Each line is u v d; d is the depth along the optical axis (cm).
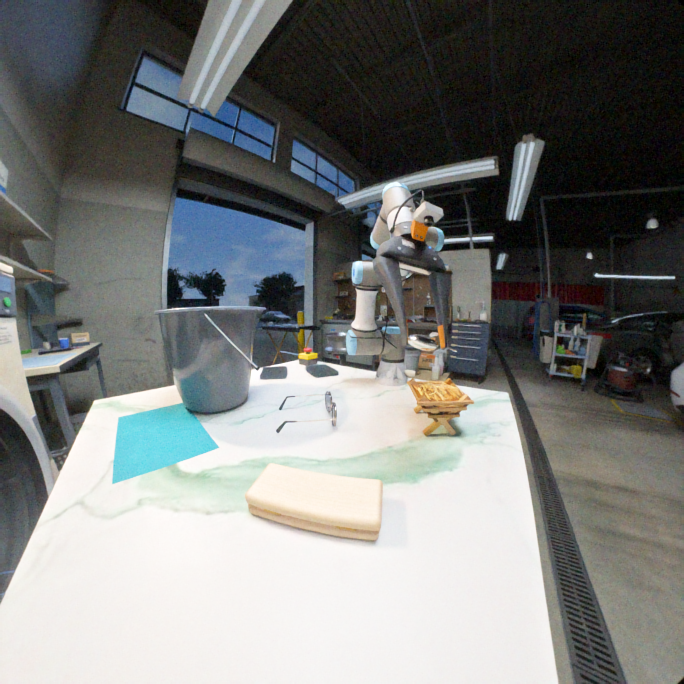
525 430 139.0
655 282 377.7
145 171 158.5
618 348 196.0
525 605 7.3
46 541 8.0
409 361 182.9
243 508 21.5
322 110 285.7
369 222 504.6
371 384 75.2
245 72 203.0
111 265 156.5
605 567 27.8
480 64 161.3
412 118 320.1
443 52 159.1
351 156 481.9
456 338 287.2
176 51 121.8
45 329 94.9
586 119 169.2
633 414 106.8
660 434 71.0
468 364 277.7
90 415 34.2
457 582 11.0
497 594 8.8
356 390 69.4
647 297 424.1
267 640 7.3
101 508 14.3
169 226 197.9
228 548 15.2
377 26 135.9
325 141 395.2
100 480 18.3
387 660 6.2
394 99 274.2
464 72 183.1
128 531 13.1
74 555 8.3
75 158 97.0
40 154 58.5
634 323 180.3
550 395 197.3
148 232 183.4
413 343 27.1
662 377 169.6
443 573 12.2
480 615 7.7
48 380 43.1
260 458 33.1
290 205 347.0
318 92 265.3
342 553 16.0
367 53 180.9
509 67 149.8
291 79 229.6
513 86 177.6
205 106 97.1
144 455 27.0
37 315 79.5
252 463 31.4
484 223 800.5
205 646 6.1
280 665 5.9
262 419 47.9
